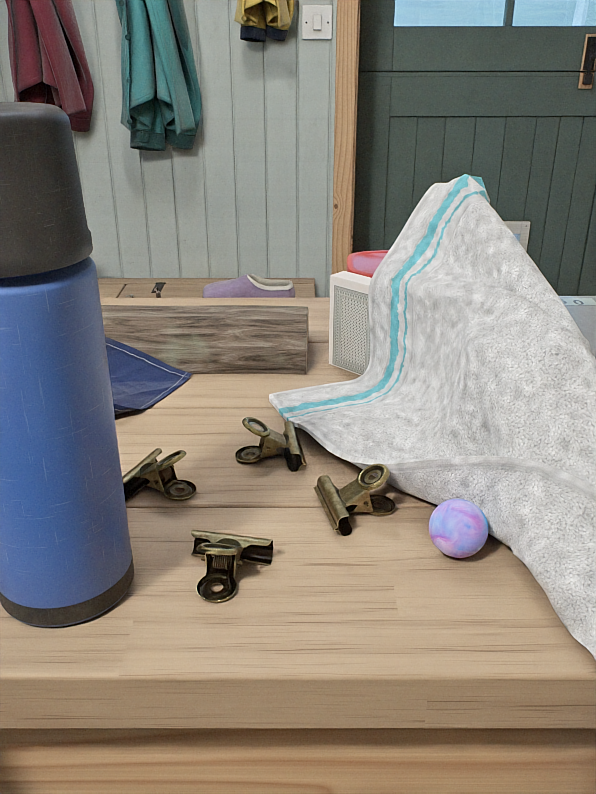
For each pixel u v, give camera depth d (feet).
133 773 1.422
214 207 7.556
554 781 1.432
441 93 7.860
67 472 1.203
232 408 2.119
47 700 1.254
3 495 1.203
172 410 2.097
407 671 1.238
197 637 1.309
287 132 7.236
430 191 2.131
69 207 1.081
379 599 1.395
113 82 7.039
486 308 1.719
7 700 1.254
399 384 2.074
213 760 1.406
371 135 8.046
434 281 1.934
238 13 6.457
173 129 6.952
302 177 7.425
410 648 1.284
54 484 1.200
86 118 6.987
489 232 1.885
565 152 8.147
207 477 1.780
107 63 6.966
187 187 7.469
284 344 2.306
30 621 1.319
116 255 7.776
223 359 2.307
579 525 1.358
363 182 8.265
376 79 7.799
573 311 2.660
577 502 1.373
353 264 2.594
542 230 8.526
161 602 1.389
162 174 7.412
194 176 7.422
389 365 2.141
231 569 1.453
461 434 1.677
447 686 1.239
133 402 2.135
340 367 2.357
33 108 1.034
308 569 1.474
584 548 1.333
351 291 2.220
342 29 6.791
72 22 6.412
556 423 1.476
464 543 1.442
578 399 1.480
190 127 6.789
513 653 1.273
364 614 1.359
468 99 7.886
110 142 7.278
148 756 1.401
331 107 7.136
